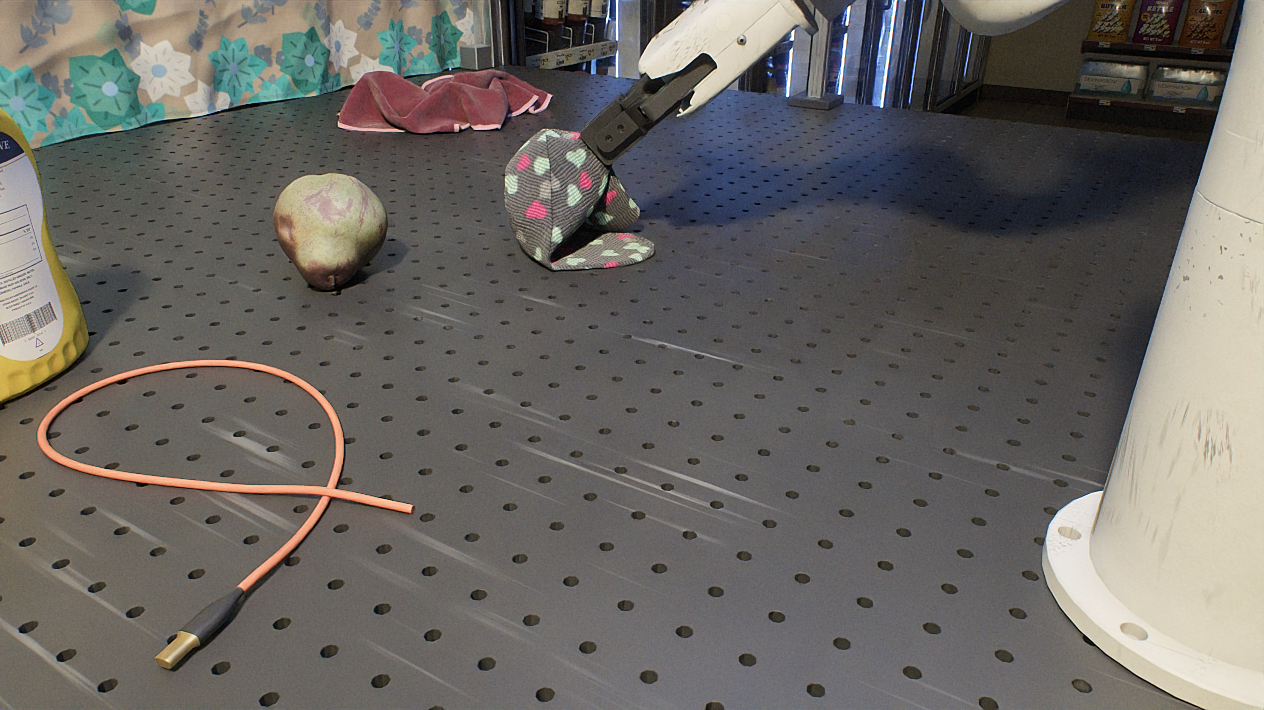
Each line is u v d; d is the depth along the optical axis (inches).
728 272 25.37
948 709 11.43
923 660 12.18
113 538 14.39
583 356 20.47
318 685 11.69
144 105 42.06
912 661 12.16
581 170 25.55
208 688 11.63
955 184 33.97
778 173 35.19
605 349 20.81
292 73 47.96
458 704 11.43
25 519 14.82
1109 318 22.69
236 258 26.03
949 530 14.77
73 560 13.89
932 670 12.02
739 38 21.83
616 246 26.85
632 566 13.88
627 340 21.26
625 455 16.73
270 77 47.23
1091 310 23.14
